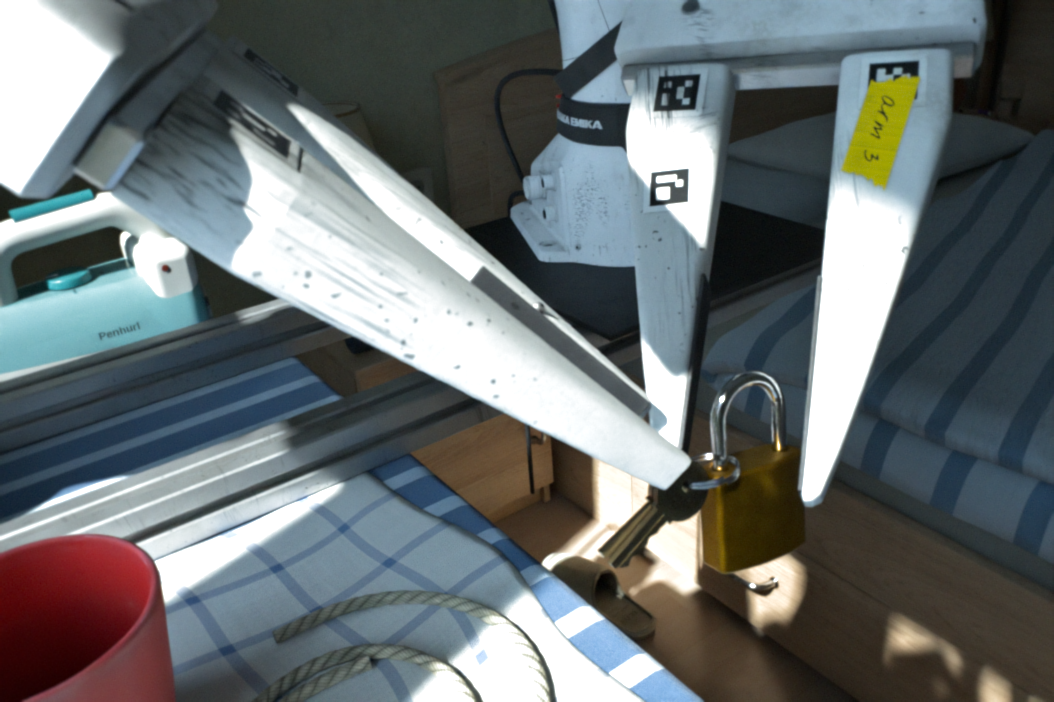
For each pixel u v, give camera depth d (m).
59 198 0.802
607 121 0.755
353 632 0.483
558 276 0.790
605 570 1.703
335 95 1.817
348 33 1.790
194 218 0.139
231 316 0.775
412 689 0.445
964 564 1.204
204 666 0.468
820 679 1.535
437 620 0.487
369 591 0.511
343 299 0.153
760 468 0.235
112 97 0.120
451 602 0.489
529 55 1.995
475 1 1.932
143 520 0.534
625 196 0.781
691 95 0.282
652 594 1.746
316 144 0.193
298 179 0.144
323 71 1.786
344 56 1.801
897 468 1.245
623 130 0.754
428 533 0.554
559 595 0.498
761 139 2.332
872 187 0.251
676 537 1.735
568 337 0.224
